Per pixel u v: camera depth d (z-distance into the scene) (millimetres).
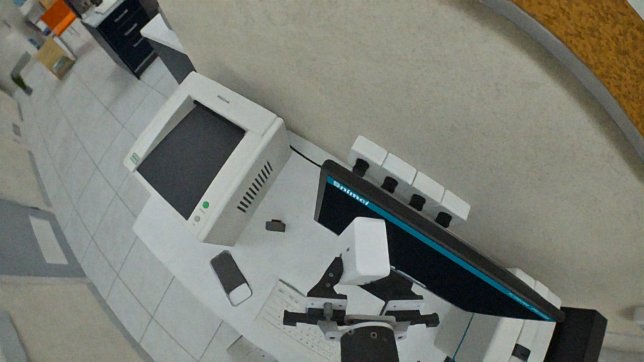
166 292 1249
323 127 606
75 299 950
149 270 1286
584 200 230
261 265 623
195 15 452
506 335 348
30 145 1611
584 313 288
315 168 710
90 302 1055
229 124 539
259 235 648
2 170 932
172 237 639
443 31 220
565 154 214
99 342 862
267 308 572
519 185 326
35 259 838
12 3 1296
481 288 298
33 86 1969
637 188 136
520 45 169
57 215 1366
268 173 620
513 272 402
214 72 688
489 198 414
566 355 277
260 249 636
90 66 1933
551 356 316
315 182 697
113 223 1372
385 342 169
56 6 1351
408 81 320
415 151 456
